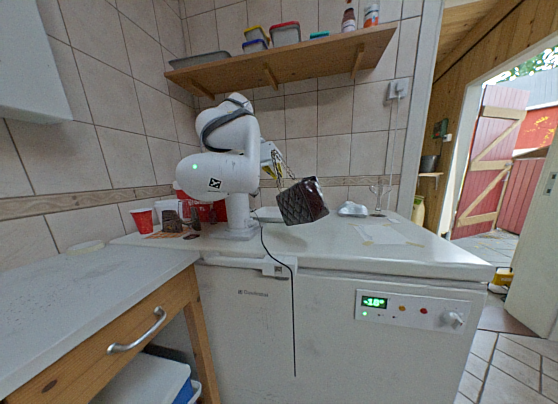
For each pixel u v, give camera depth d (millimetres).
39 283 404
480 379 865
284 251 516
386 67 891
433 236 579
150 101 868
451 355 475
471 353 988
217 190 356
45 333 268
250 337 634
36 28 441
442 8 792
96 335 306
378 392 566
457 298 432
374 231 647
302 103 1021
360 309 496
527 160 2408
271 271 479
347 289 495
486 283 1562
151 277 409
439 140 2463
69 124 588
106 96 689
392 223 735
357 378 570
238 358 679
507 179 2444
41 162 530
